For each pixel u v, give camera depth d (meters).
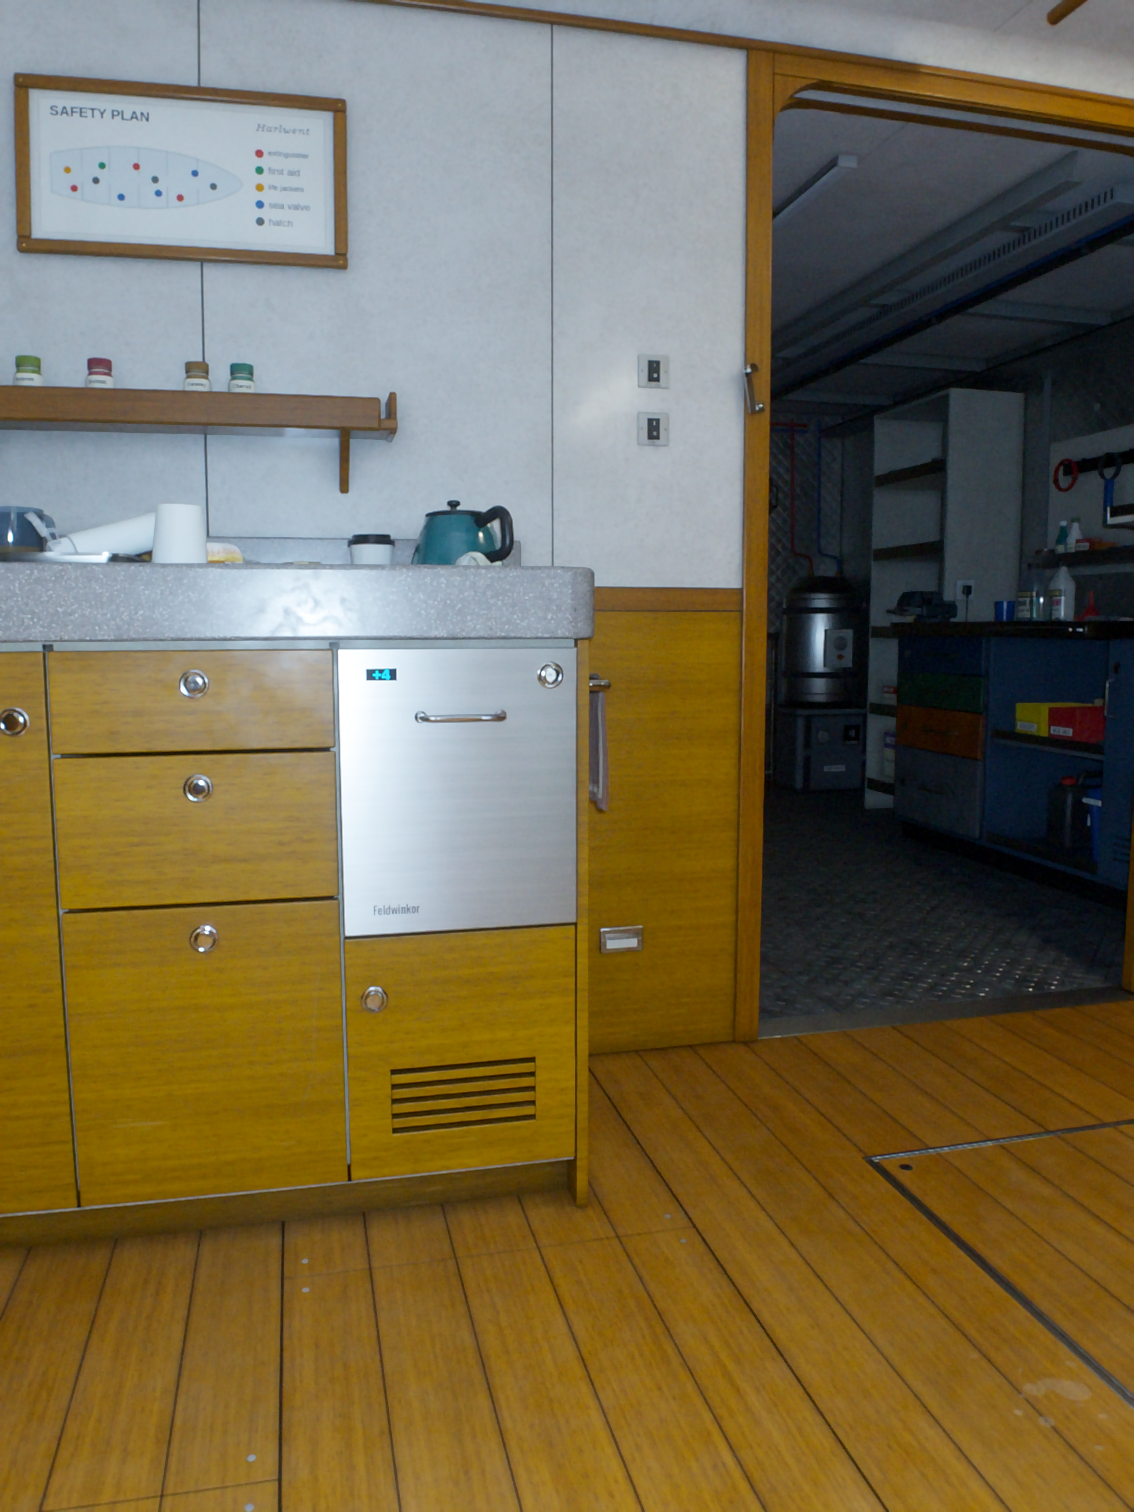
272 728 1.468
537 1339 1.333
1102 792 3.355
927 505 5.214
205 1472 1.107
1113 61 2.227
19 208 1.822
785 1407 1.209
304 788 1.486
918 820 4.390
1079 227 2.901
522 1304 1.405
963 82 2.199
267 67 1.904
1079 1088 2.061
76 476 1.906
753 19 2.076
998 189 2.933
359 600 1.462
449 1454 1.139
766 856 4.211
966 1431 1.164
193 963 1.476
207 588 1.415
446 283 2.017
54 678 1.398
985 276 3.333
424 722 1.471
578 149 2.045
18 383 1.800
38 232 1.841
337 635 1.460
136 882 1.448
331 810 1.498
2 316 1.850
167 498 1.945
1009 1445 1.141
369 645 1.506
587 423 2.106
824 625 5.795
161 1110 1.487
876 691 5.255
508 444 2.075
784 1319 1.370
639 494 2.144
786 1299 1.413
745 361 2.159
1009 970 2.784
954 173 2.834
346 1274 1.470
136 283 1.894
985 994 2.602
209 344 1.933
